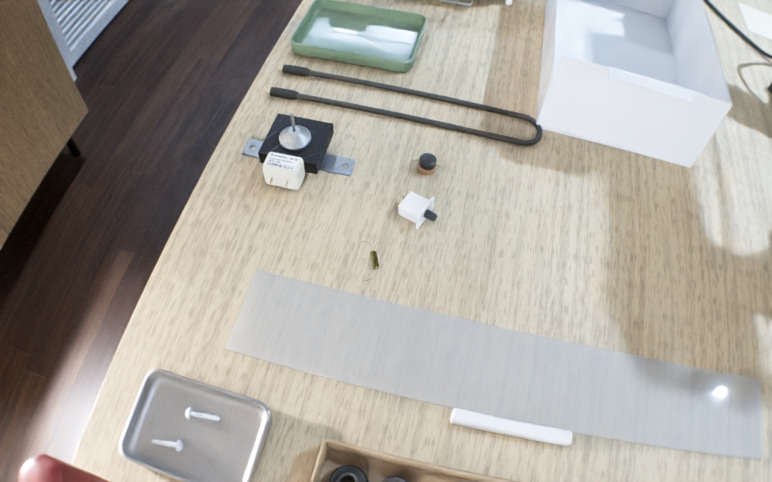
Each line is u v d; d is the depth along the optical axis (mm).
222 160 559
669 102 513
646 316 480
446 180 554
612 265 508
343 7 684
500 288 492
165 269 490
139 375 436
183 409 420
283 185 530
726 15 763
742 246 524
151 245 1419
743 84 669
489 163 567
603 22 708
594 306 485
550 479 403
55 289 1335
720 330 473
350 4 677
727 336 469
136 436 405
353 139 578
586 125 573
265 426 403
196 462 398
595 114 557
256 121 589
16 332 1262
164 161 1570
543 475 405
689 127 531
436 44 666
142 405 415
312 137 541
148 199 1497
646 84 493
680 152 564
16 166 1235
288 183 525
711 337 469
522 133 592
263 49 1842
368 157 566
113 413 417
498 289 491
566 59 509
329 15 688
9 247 1396
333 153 567
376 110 592
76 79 1765
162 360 444
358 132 584
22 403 1164
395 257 505
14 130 1196
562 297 489
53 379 1205
